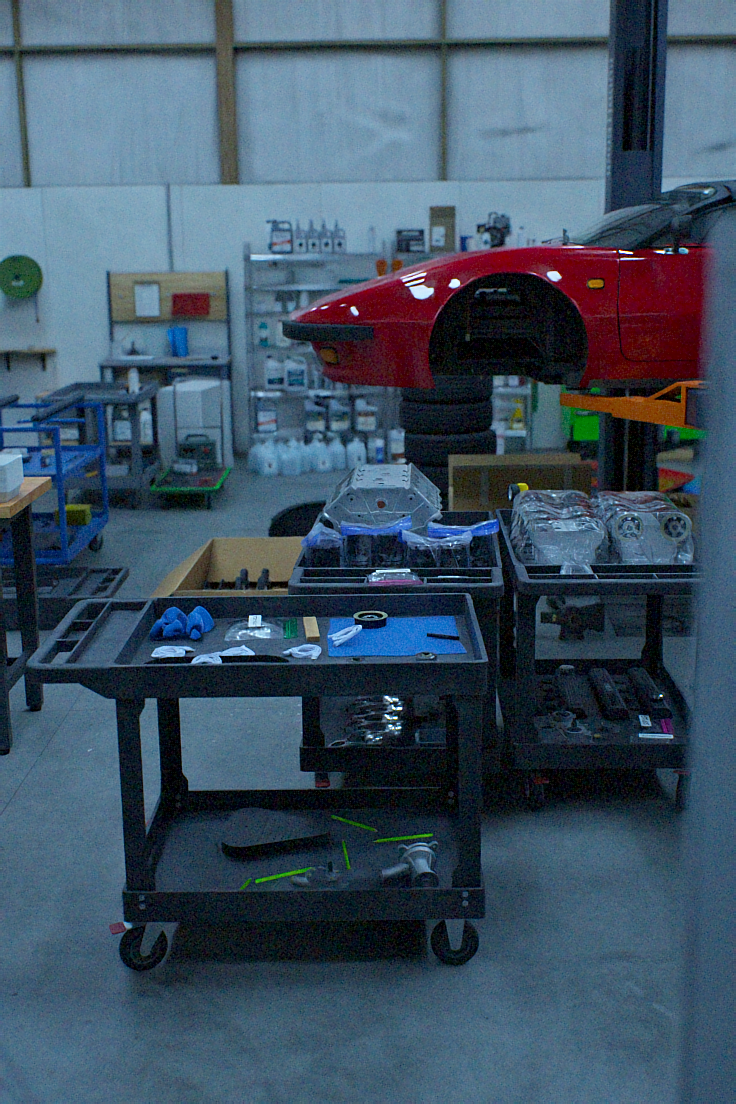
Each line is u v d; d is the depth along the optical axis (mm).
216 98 11535
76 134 11610
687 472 10804
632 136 7795
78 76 11503
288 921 3668
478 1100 2886
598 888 3831
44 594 6810
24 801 4498
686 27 11379
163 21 11382
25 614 5286
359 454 11185
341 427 11600
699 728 955
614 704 4711
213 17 11390
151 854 3687
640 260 5714
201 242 11683
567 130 11562
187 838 3784
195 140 11606
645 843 4114
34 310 11823
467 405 8674
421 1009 3235
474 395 8664
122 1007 3262
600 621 6215
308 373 11935
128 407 9409
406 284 5753
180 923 3666
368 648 3524
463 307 6071
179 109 11544
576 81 11488
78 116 11568
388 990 3319
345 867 3593
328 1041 3109
